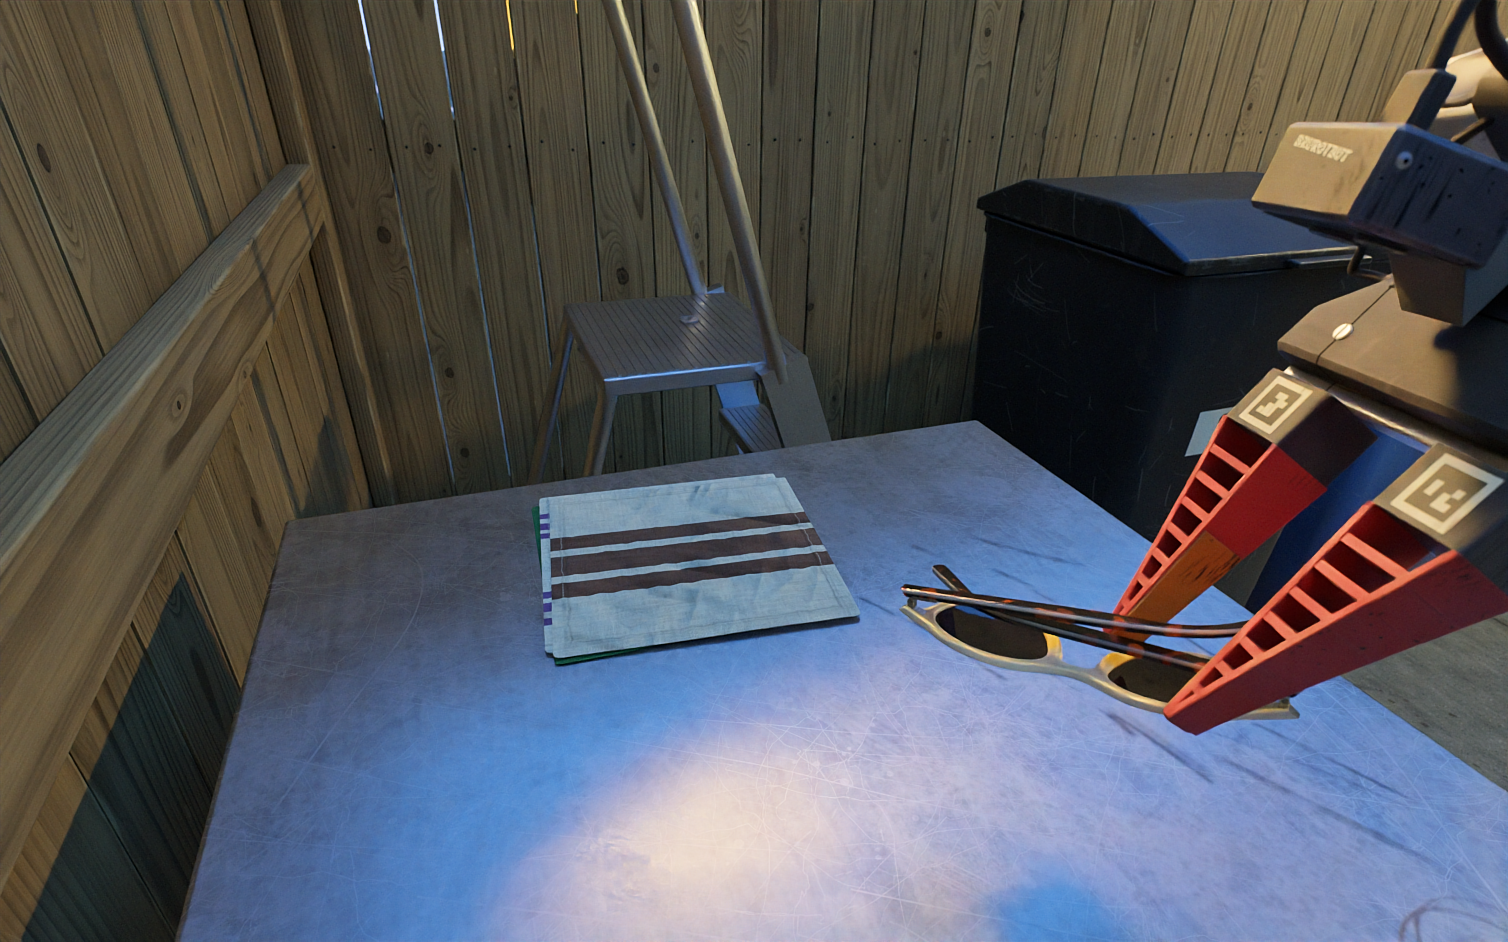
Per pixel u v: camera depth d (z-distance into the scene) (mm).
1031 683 433
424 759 377
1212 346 1143
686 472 632
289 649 441
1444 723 1565
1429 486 215
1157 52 1683
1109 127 1725
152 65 668
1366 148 194
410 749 382
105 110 555
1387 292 257
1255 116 1848
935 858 338
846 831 349
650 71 1360
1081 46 1615
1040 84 1622
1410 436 239
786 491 603
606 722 401
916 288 1744
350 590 489
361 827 345
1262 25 1742
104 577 374
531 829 346
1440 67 204
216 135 824
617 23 1009
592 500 584
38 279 428
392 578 501
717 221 1521
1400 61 1923
